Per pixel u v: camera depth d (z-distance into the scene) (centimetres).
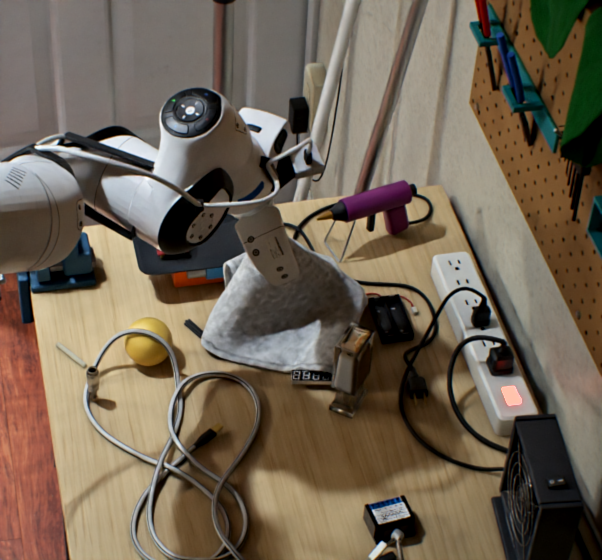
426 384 203.9
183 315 212.6
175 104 173.3
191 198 169.8
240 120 175.5
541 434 179.1
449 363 200.4
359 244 222.5
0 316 322.0
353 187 293.9
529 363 207.8
